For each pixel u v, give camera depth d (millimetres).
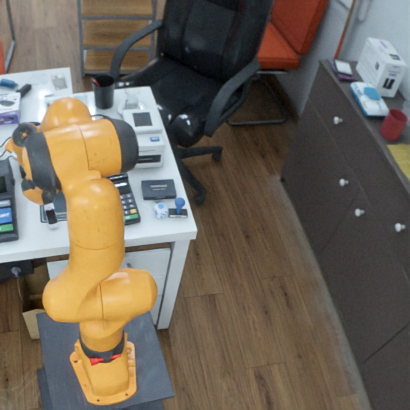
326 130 1857
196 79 2143
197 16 1943
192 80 2140
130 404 1263
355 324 1869
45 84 2253
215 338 2038
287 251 2234
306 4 2050
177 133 1950
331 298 2097
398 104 1619
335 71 1699
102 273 911
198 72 2179
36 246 1411
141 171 1535
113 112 1688
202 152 2470
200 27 1968
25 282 2053
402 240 1477
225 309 2102
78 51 3130
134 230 1420
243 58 1899
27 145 804
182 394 1927
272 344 2008
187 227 1416
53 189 818
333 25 2019
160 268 1634
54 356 1342
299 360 1964
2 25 3388
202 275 2193
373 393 1767
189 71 2169
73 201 812
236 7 1790
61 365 1328
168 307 1883
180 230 1412
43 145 791
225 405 1893
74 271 936
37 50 3167
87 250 866
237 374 1953
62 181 815
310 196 2114
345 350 1970
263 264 2205
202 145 2606
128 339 1355
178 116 1949
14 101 1684
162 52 2214
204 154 2487
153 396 1270
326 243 2035
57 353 1346
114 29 2820
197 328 2065
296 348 1991
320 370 1935
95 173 817
